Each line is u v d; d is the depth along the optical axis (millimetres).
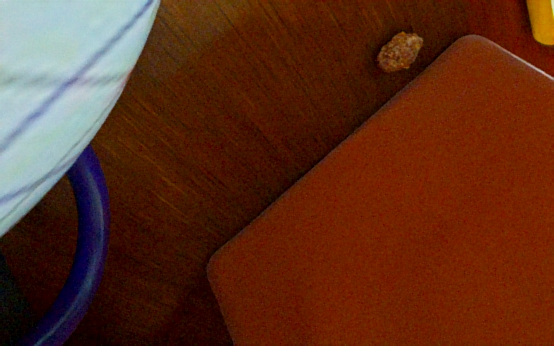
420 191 172
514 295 126
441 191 167
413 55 179
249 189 206
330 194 197
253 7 151
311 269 179
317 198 199
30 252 173
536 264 126
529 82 161
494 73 175
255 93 175
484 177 156
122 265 202
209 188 196
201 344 274
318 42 172
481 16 199
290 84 179
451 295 138
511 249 134
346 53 181
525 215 136
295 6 158
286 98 183
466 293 135
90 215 108
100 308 214
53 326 95
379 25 179
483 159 160
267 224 208
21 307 103
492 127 164
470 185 159
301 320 169
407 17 182
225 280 205
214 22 149
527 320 120
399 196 177
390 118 199
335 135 208
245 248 209
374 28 179
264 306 186
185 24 145
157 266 212
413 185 176
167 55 149
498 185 150
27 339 89
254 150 193
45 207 163
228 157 189
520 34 219
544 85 157
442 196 165
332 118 201
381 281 161
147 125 163
